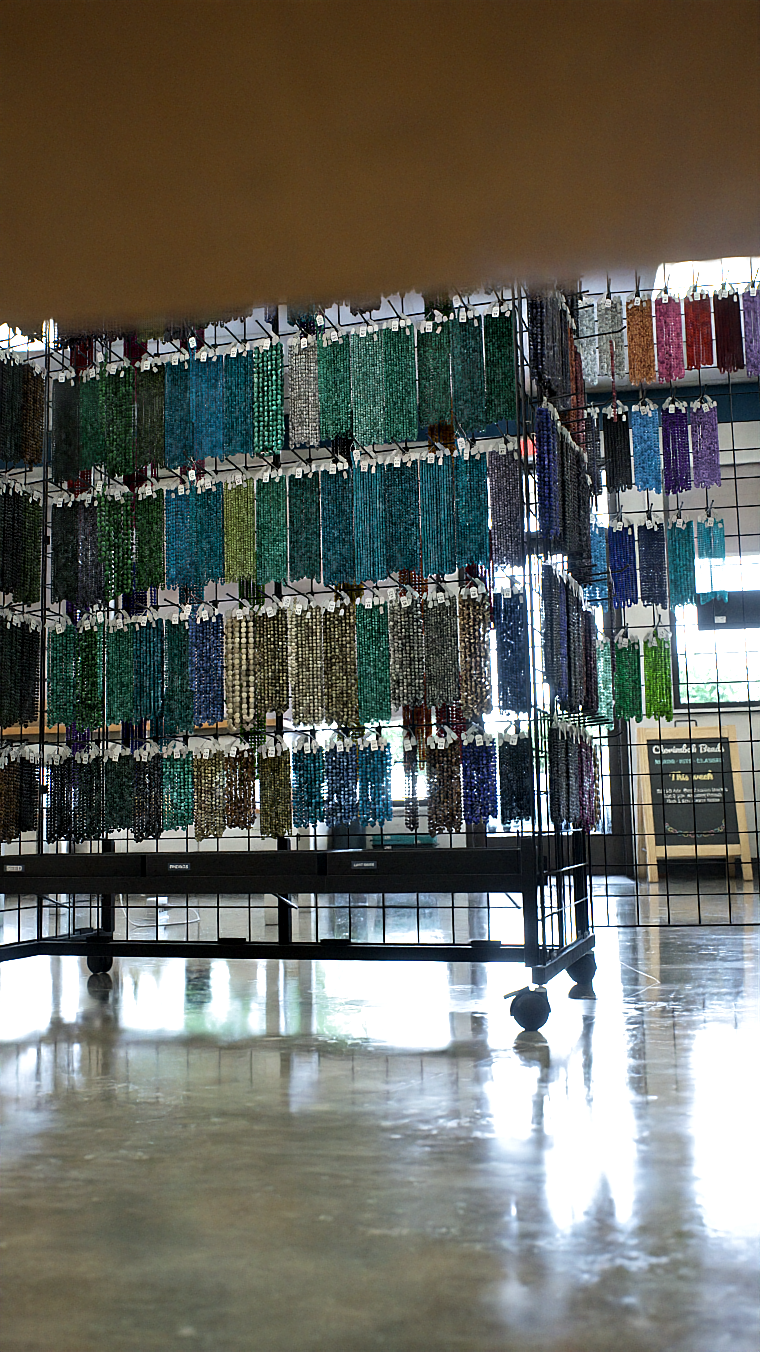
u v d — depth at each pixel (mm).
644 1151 1316
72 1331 874
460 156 190
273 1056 1907
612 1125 1431
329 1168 1280
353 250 220
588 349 3162
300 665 2586
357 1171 1267
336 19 156
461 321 2562
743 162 193
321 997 2542
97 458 2809
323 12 155
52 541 2828
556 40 161
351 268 228
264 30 158
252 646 2631
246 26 157
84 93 171
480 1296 924
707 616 7421
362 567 2577
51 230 210
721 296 3126
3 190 196
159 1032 2150
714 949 3265
